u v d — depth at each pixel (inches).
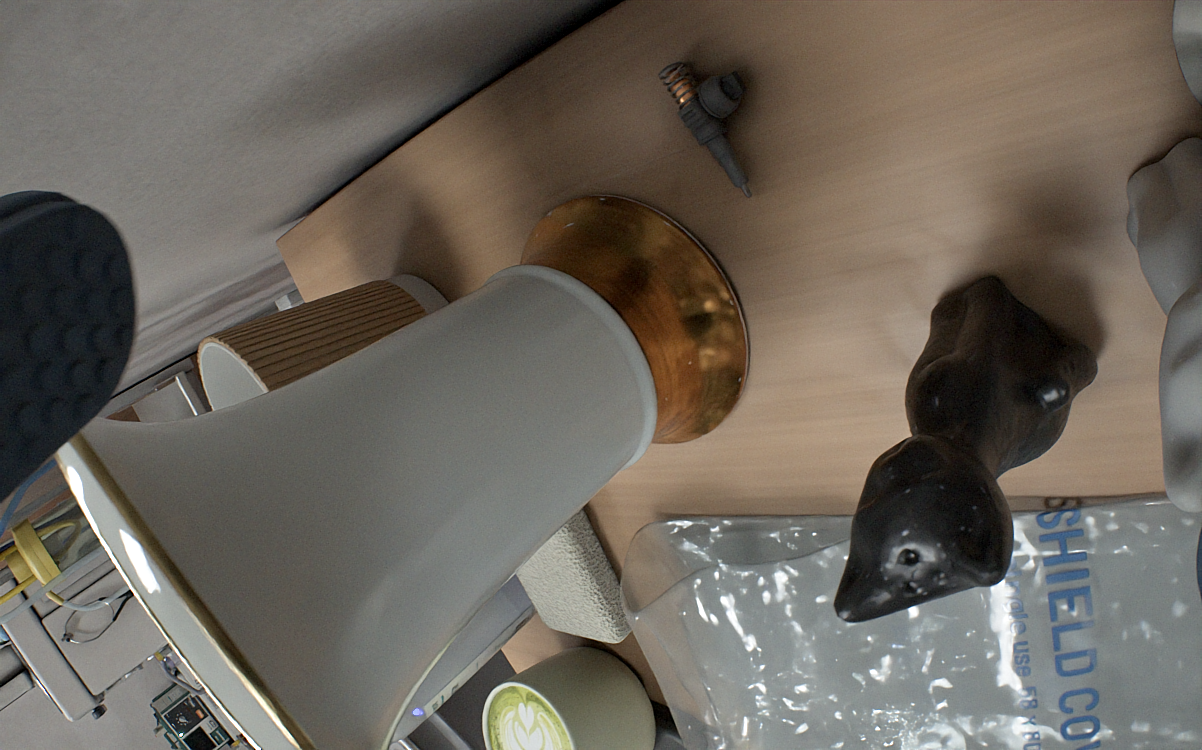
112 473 4.62
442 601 6.96
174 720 108.46
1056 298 7.41
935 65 7.05
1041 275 7.41
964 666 10.74
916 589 5.36
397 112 11.29
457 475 7.24
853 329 9.31
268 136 8.68
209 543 5.05
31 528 34.61
